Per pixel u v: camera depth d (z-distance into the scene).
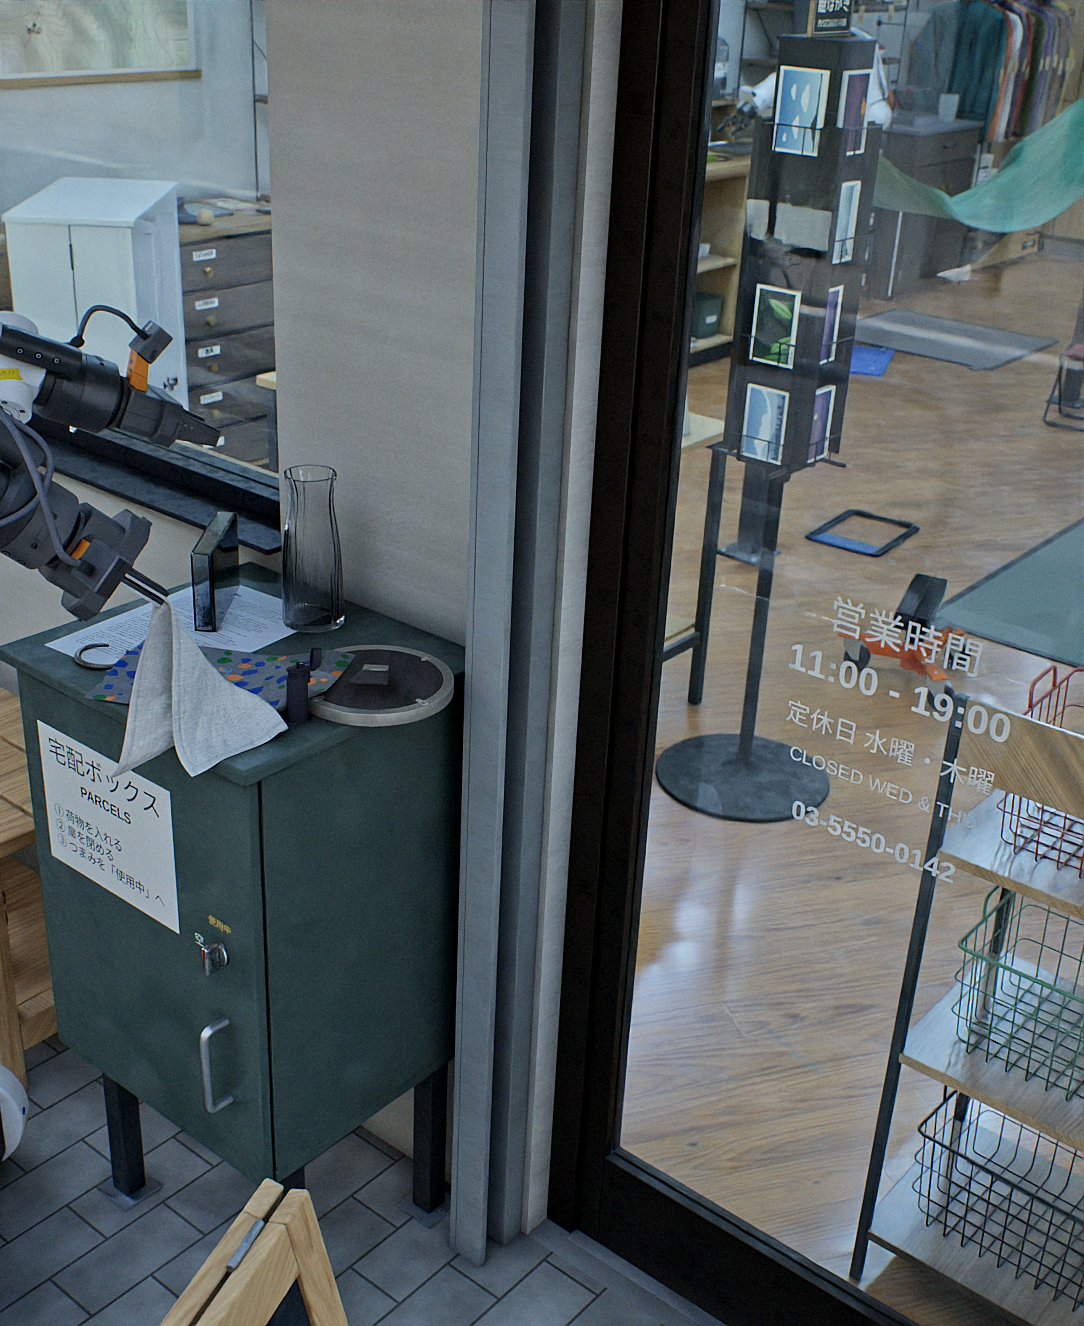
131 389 1.875
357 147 1.870
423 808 1.995
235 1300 1.167
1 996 2.477
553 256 1.690
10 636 2.767
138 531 1.603
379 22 1.788
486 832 1.971
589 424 1.821
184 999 1.969
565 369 1.769
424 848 2.024
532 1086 2.227
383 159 1.850
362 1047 2.058
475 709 1.911
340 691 1.853
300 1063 1.965
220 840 1.800
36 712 1.978
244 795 1.740
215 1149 2.042
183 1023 1.990
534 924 2.101
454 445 1.924
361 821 1.905
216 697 1.754
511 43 1.565
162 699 1.723
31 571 2.652
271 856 1.798
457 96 1.750
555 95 1.615
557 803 2.030
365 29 1.804
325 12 1.835
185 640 1.694
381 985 2.047
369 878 1.954
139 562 2.438
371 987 2.031
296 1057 1.954
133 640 1.991
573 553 1.878
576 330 1.747
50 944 2.157
